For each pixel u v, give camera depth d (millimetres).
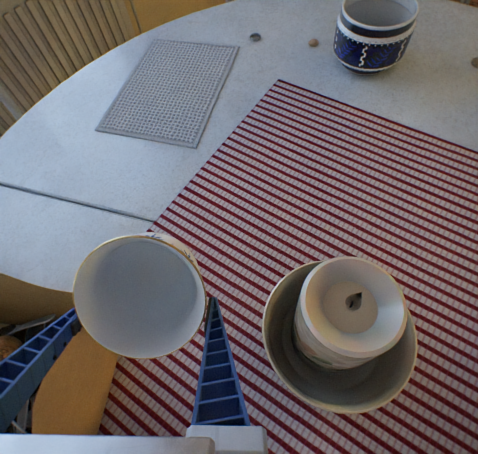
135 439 95
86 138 610
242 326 429
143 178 556
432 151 529
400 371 341
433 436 358
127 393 404
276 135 572
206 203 520
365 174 521
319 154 546
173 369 412
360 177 519
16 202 556
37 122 641
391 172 518
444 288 430
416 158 526
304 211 500
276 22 723
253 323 430
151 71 678
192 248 486
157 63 688
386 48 555
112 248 181
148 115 620
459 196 489
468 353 392
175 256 230
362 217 487
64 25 1165
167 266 232
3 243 520
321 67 645
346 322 285
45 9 1089
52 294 358
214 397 141
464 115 560
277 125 582
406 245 461
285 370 366
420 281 437
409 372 327
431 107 574
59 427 298
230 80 650
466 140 536
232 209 511
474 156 518
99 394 378
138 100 641
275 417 379
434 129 552
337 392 365
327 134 564
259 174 538
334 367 324
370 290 295
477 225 466
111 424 389
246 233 491
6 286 350
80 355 320
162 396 399
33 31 1096
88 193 552
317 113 587
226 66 665
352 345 268
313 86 623
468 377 381
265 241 482
